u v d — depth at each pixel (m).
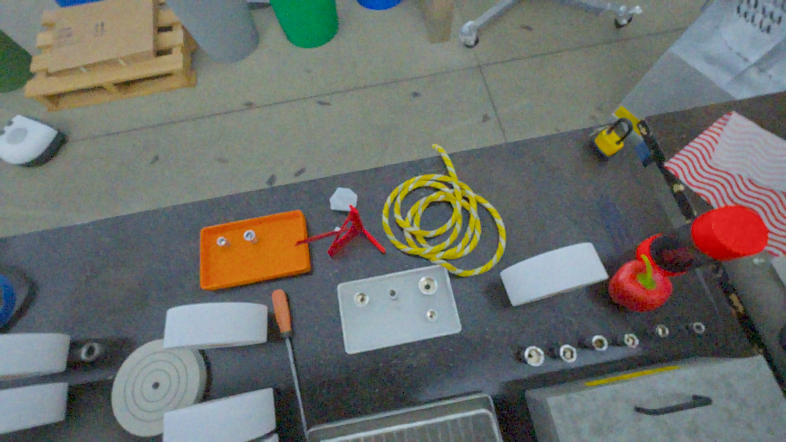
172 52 1.809
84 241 0.712
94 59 1.725
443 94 1.768
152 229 0.714
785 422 0.450
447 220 0.689
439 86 1.786
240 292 0.660
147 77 1.905
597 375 0.582
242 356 0.620
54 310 0.666
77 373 0.624
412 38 1.906
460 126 1.698
